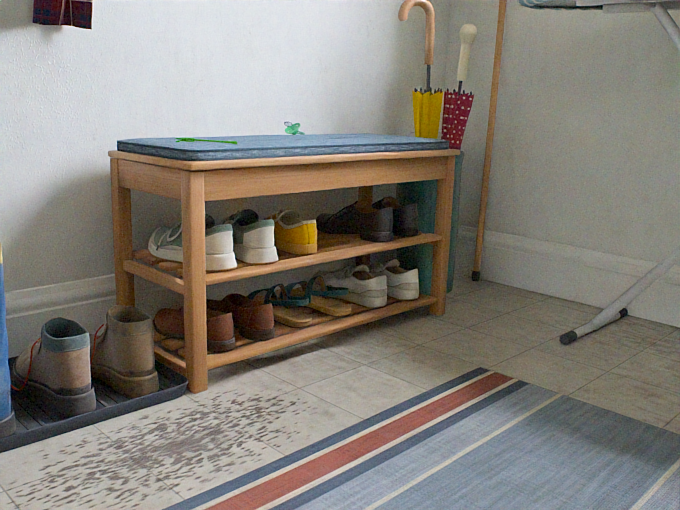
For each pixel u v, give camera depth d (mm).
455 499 1022
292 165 1443
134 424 1233
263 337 1520
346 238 1807
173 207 1696
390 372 1513
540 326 1855
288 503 1001
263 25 1782
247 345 1499
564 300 2110
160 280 1414
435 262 1897
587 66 1984
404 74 2205
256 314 1514
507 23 2153
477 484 1065
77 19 1403
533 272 2191
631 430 1256
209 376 1460
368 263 2122
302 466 1105
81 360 1227
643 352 1675
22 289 1465
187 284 1326
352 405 1343
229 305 1580
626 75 1905
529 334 1788
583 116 2016
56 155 1464
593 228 2044
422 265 2085
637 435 1237
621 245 1988
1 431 1134
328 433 1227
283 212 1609
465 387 1434
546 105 2098
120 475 1065
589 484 1070
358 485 1055
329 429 1242
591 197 2035
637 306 1955
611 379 1502
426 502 1013
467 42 2025
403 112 2236
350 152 1560
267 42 1801
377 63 2108
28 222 1448
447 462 1130
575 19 1988
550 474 1098
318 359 1576
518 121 2177
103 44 1490
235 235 1516
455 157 2024
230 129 1772
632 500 1026
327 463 1117
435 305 1919
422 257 2079
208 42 1676
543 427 1262
